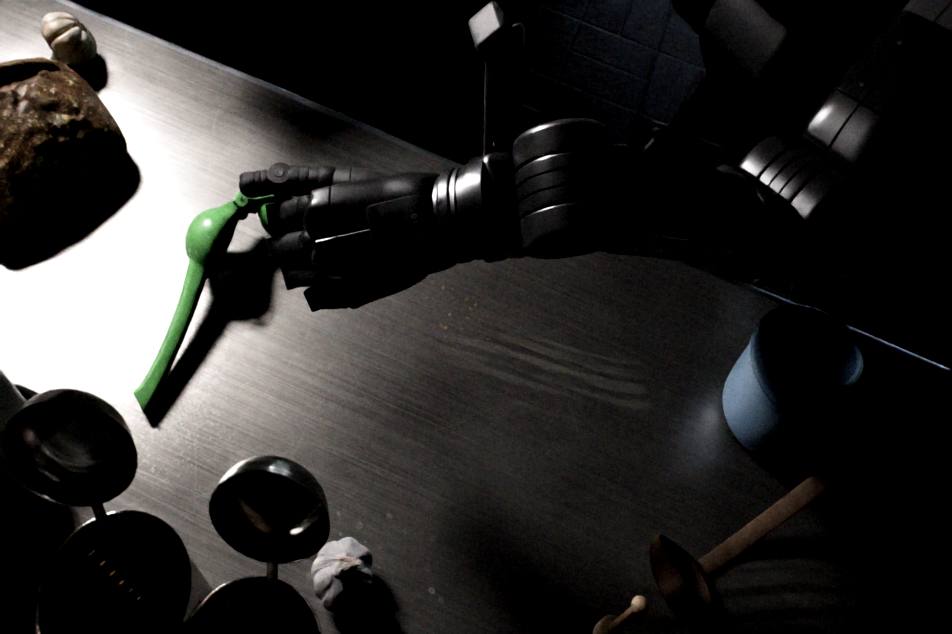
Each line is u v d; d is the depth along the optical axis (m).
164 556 0.519
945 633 0.667
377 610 0.610
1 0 0.864
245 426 0.667
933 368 0.802
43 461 0.422
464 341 0.738
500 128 2.138
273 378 0.692
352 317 0.733
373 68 2.178
